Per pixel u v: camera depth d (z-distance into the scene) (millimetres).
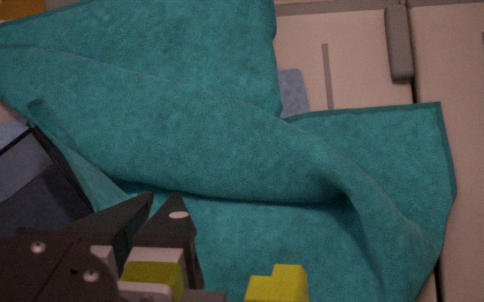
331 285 588
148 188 606
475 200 609
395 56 621
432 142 617
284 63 633
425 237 583
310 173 571
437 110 622
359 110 622
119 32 622
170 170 592
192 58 623
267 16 629
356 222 599
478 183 612
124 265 394
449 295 594
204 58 620
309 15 642
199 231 594
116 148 592
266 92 601
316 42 637
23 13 1104
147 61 625
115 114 604
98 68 613
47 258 286
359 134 618
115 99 607
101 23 625
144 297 367
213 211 599
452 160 613
